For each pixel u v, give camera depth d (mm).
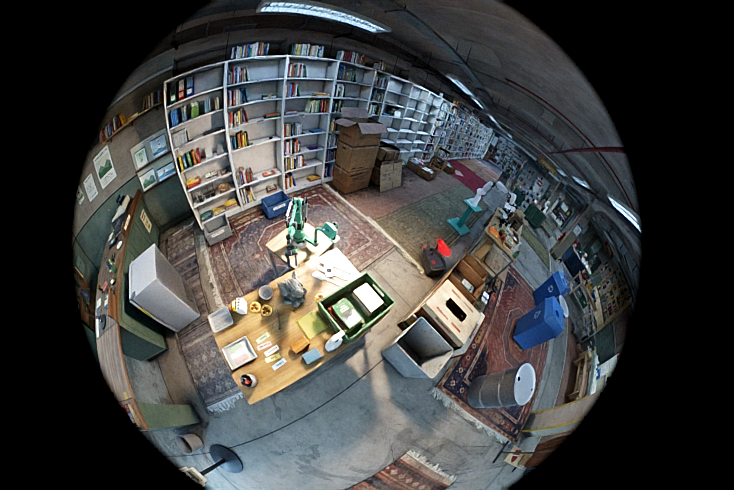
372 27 832
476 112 5207
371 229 2809
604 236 2735
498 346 1785
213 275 1794
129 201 953
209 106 1151
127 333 437
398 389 1413
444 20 620
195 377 967
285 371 823
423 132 4442
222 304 1613
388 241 2709
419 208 3471
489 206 4575
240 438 710
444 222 3349
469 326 1300
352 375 1469
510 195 2023
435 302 1421
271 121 2076
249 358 809
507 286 2564
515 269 2929
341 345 1000
